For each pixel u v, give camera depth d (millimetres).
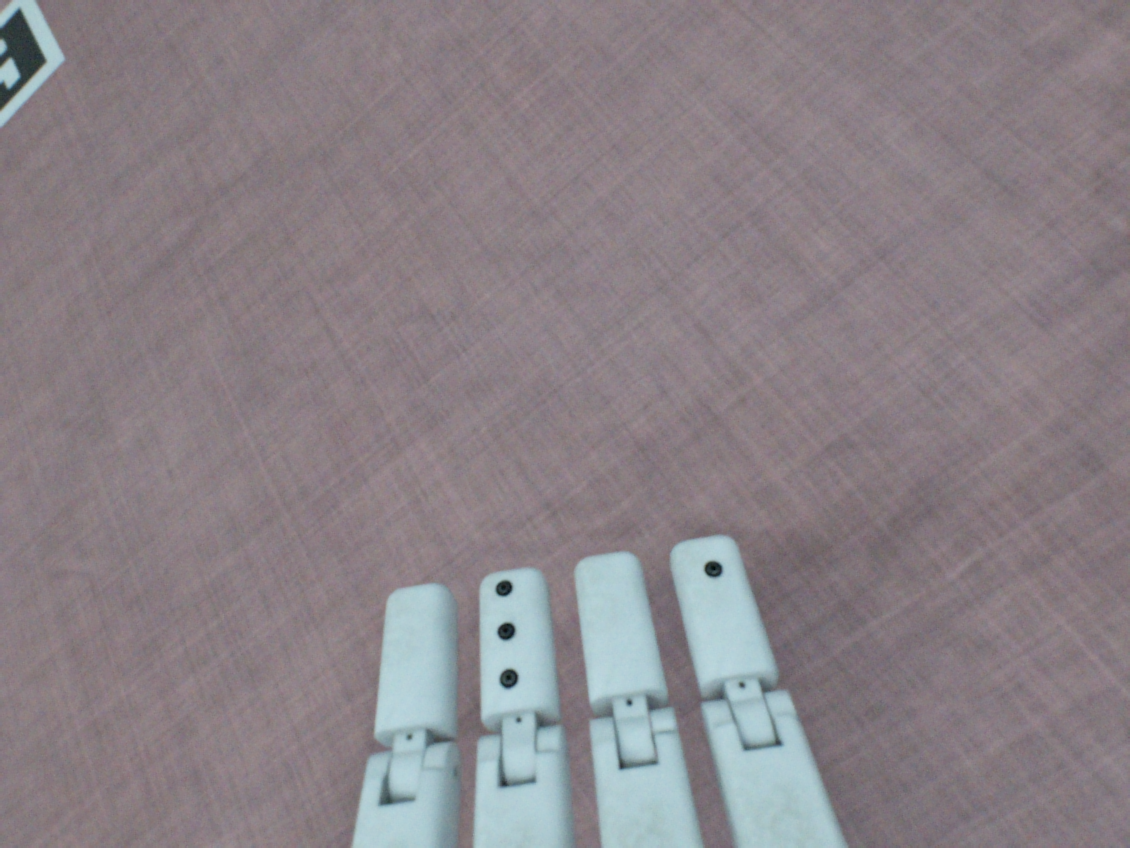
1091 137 210
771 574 215
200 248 335
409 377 277
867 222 228
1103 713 180
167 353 327
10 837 298
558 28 289
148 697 288
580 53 282
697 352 239
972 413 206
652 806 98
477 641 244
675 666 219
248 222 327
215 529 295
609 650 118
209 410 310
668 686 219
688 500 229
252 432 299
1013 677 189
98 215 367
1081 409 196
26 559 331
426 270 286
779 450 222
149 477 314
